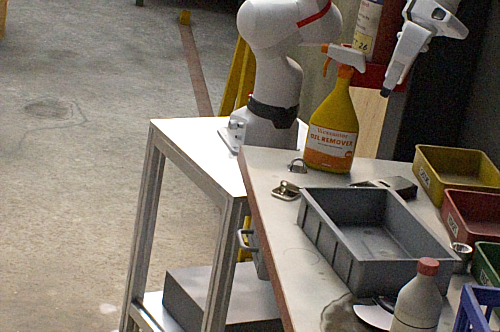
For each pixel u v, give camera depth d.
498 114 3.069
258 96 3.227
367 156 3.717
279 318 3.367
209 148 3.279
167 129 3.350
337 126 2.839
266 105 3.214
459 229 2.618
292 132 3.270
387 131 3.399
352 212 2.651
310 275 2.419
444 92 3.277
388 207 2.644
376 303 2.339
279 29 3.127
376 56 3.243
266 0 3.136
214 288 3.137
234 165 3.206
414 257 2.541
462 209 2.759
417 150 2.925
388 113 3.408
